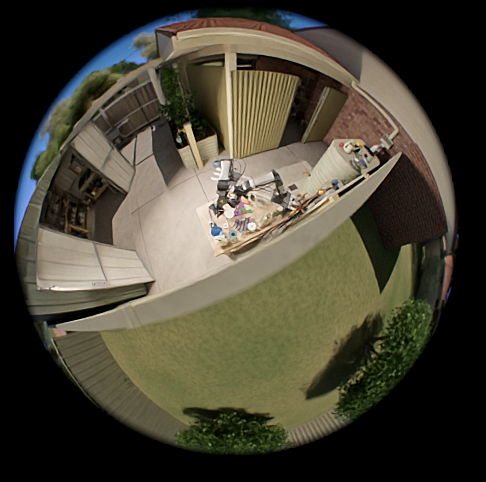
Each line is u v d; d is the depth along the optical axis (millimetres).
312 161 2466
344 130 1793
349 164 945
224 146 2401
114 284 963
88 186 1927
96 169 1224
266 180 837
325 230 215
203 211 1224
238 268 201
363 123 1159
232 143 1967
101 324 150
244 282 195
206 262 1943
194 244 2010
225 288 193
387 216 1647
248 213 1218
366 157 1012
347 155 984
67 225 1211
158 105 2563
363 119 1084
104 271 911
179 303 185
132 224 2097
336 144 1020
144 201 2215
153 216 2131
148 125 3057
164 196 2228
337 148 999
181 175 2338
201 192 2232
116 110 1629
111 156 1504
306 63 510
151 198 2226
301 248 207
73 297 398
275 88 1014
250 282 195
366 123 1083
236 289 192
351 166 940
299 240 211
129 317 165
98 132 914
